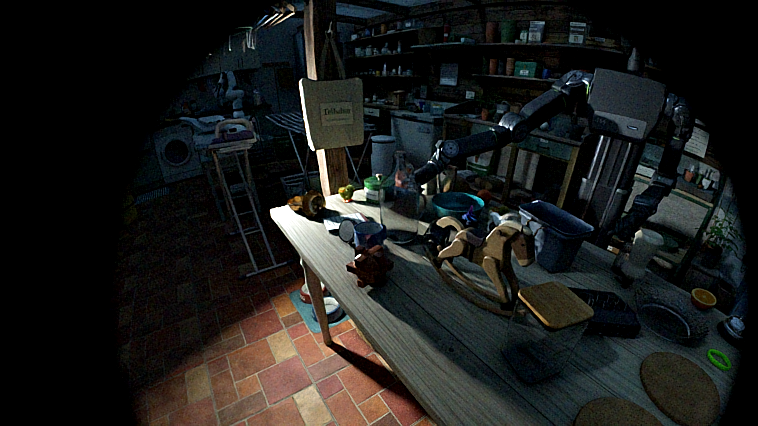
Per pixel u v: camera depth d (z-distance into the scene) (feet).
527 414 1.530
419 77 12.897
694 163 6.295
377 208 3.716
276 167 14.054
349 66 16.248
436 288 2.401
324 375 4.512
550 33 7.768
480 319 2.123
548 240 2.580
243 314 5.494
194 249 7.393
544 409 1.557
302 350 4.885
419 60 12.453
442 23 10.629
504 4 8.357
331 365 4.675
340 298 2.241
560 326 1.355
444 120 10.188
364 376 4.544
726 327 2.035
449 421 1.484
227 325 5.225
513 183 10.409
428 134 10.899
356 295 2.275
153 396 3.854
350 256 2.739
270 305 5.753
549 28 7.706
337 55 3.694
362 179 12.669
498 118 8.707
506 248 1.888
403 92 12.479
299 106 15.800
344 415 3.998
